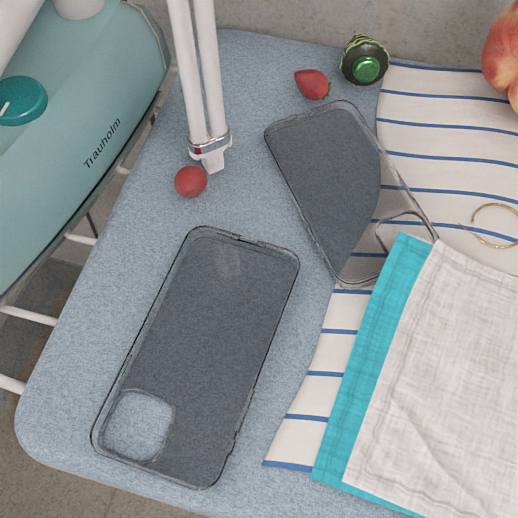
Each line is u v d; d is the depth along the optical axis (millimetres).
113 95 490
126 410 401
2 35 401
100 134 486
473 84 522
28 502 1231
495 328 414
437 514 360
